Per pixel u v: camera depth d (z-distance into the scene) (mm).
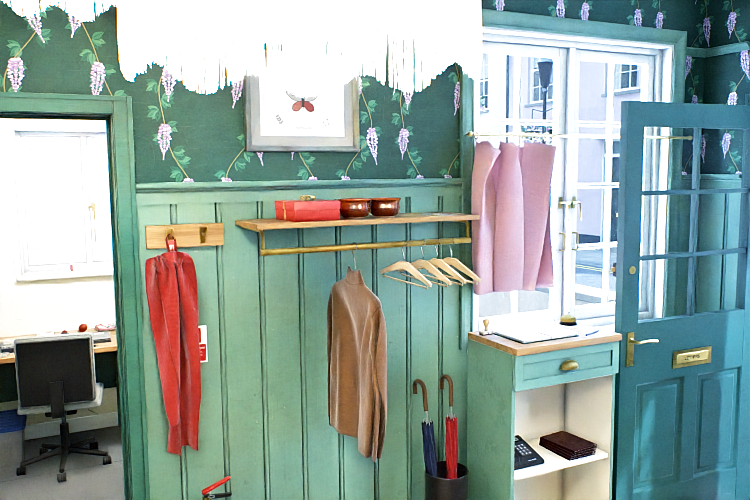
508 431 3083
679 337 3514
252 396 2954
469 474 3384
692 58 3904
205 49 1292
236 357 2908
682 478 3622
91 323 5054
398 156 3151
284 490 3061
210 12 852
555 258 3715
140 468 2755
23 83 2468
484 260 3265
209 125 2767
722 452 3736
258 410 2972
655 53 3859
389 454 3280
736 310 3670
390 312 3209
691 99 3931
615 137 3588
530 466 3212
